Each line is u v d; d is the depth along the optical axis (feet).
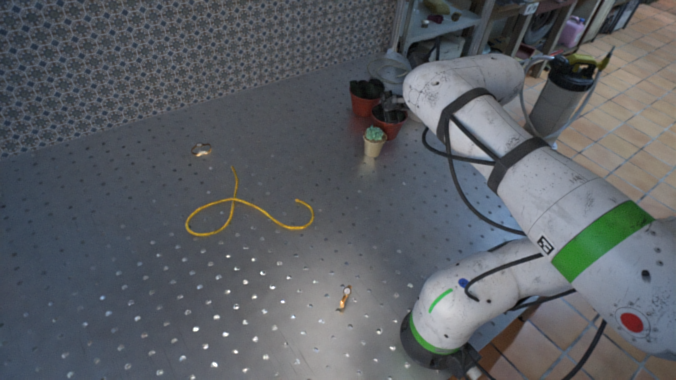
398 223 3.937
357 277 3.501
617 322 1.441
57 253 3.357
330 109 5.236
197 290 3.234
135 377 2.729
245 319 3.096
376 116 4.651
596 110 11.322
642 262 1.366
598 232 1.460
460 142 1.957
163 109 4.823
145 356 2.833
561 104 8.499
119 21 3.934
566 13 10.894
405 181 4.378
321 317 3.164
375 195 4.184
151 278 3.272
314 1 5.155
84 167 4.097
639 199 8.761
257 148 4.550
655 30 16.420
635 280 1.365
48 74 3.847
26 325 2.909
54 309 3.013
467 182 4.457
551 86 8.485
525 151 1.725
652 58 14.321
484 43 9.167
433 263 3.632
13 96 3.782
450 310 2.456
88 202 3.776
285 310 3.179
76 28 3.749
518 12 9.260
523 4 8.229
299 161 4.456
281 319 3.123
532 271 2.520
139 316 3.036
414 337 2.900
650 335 1.339
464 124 1.919
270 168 4.334
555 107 8.595
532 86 11.990
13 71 3.657
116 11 3.863
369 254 3.640
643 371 5.967
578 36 13.283
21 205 3.680
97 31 3.872
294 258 3.537
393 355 2.999
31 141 4.135
